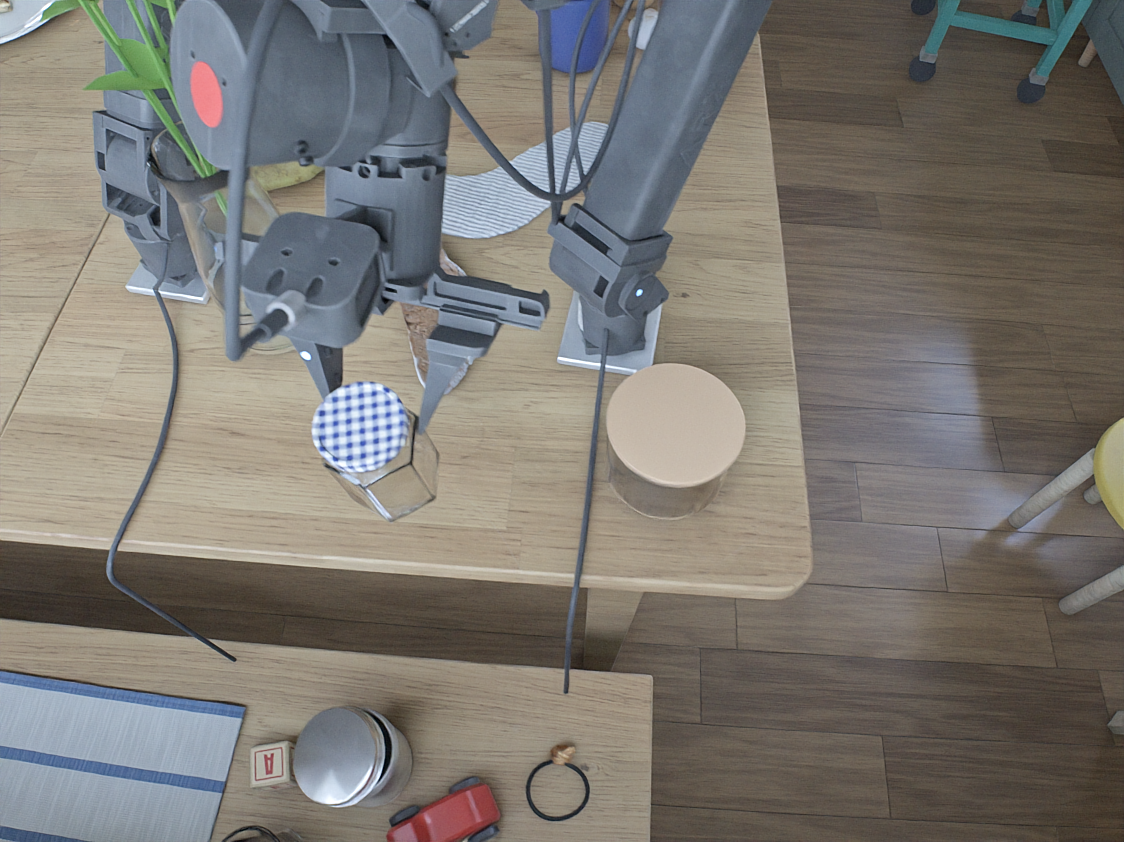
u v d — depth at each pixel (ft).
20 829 2.444
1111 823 3.819
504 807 2.523
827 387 5.159
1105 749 4.004
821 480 4.811
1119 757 3.982
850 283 5.617
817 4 7.417
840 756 3.999
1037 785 3.918
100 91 2.897
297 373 2.241
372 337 2.307
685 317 2.352
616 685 2.725
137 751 2.576
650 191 1.730
